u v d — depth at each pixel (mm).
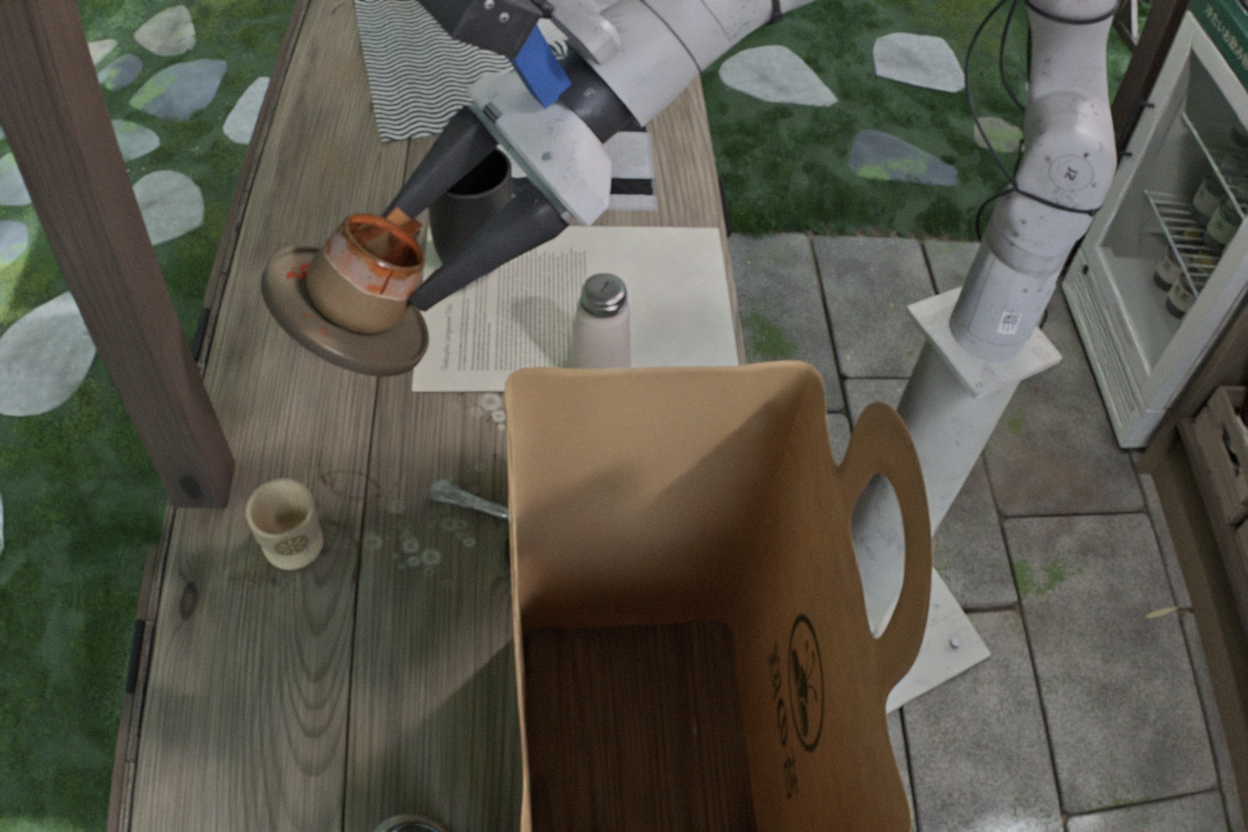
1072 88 929
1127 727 1663
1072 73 914
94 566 1743
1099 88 922
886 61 2728
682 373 585
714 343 1008
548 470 656
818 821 583
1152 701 1692
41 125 533
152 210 2259
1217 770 1619
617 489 676
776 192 2366
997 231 1037
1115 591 1822
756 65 2662
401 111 1190
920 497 429
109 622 1683
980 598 1806
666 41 626
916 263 2277
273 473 902
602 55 590
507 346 993
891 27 2837
